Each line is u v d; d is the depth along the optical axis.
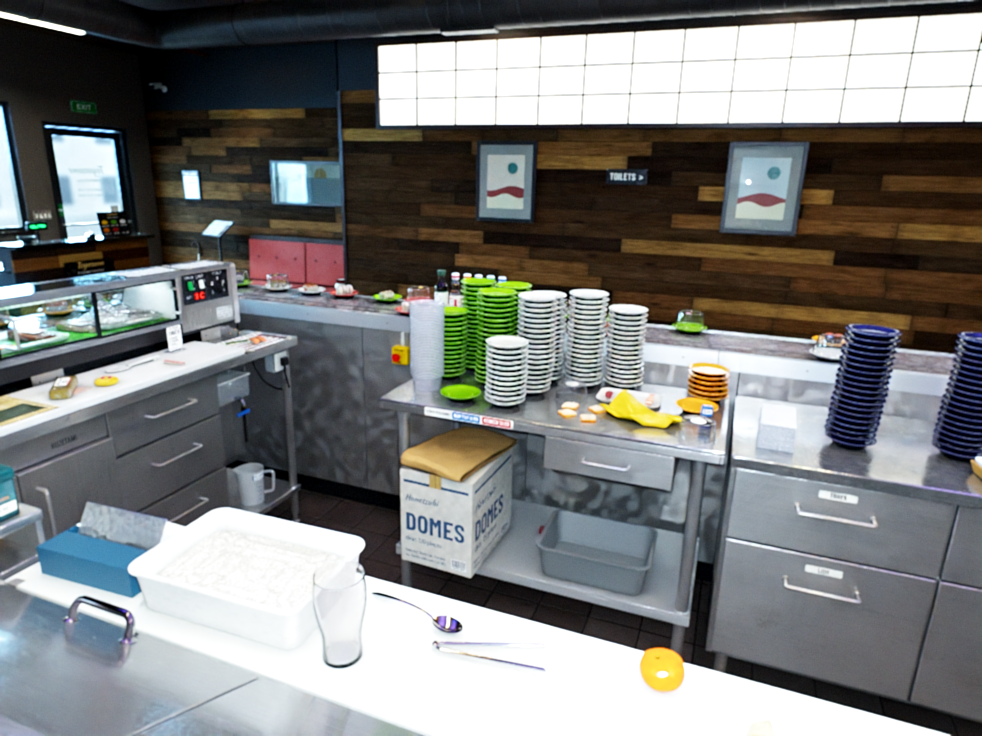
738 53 4.232
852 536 1.886
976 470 1.841
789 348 2.570
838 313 4.459
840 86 4.075
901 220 4.182
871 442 2.005
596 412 2.266
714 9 3.732
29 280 5.103
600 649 1.077
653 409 2.321
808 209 4.360
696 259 4.705
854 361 1.942
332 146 6.899
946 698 1.906
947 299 4.201
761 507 1.962
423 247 5.487
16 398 2.007
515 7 4.071
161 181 7.876
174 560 1.208
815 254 4.414
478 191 5.151
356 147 5.478
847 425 1.967
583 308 2.416
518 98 4.824
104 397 2.079
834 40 4.025
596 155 4.780
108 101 7.240
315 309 3.128
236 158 7.391
